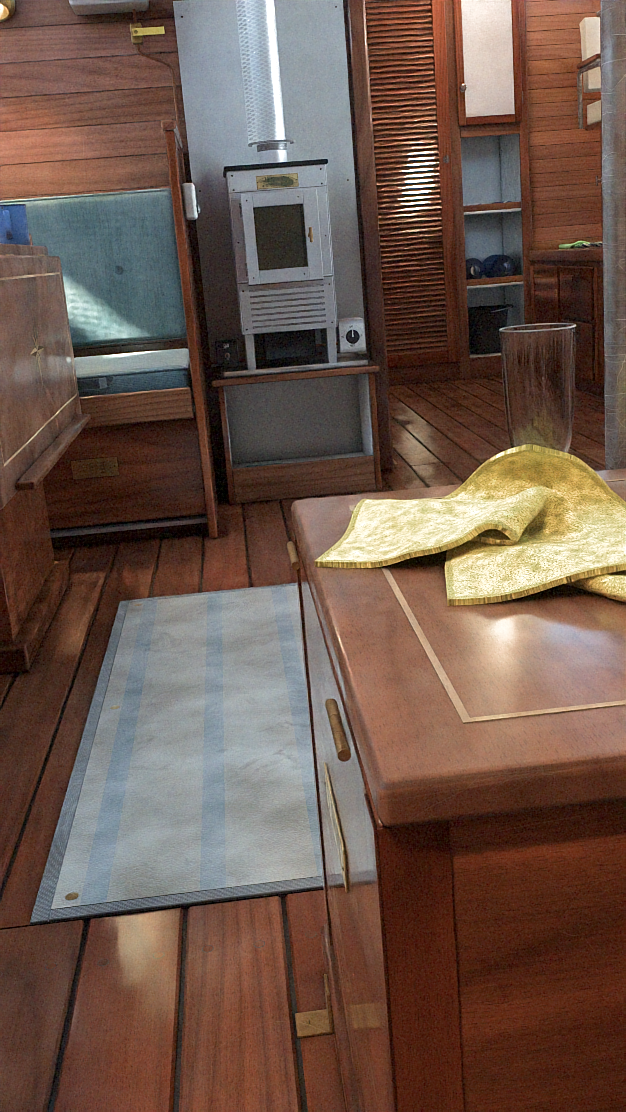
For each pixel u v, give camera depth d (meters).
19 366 1.855
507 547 0.695
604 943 0.482
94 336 3.172
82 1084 0.947
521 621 0.610
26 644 1.933
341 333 3.054
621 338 0.996
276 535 2.728
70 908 1.201
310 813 1.363
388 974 0.473
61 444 2.051
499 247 5.781
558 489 0.837
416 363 5.373
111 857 1.298
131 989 1.065
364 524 0.804
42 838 1.362
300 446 3.354
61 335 2.367
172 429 2.688
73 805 1.431
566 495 0.834
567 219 5.336
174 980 1.074
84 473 2.691
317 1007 1.019
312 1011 1.010
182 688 1.793
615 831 0.468
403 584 0.692
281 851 1.281
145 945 1.132
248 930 1.144
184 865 1.268
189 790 1.447
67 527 2.772
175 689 1.791
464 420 4.217
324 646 0.682
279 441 3.343
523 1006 0.486
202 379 2.796
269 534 2.744
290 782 1.446
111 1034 1.005
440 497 0.915
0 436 1.648
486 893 0.469
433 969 0.475
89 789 1.472
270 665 1.862
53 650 2.033
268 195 2.899
